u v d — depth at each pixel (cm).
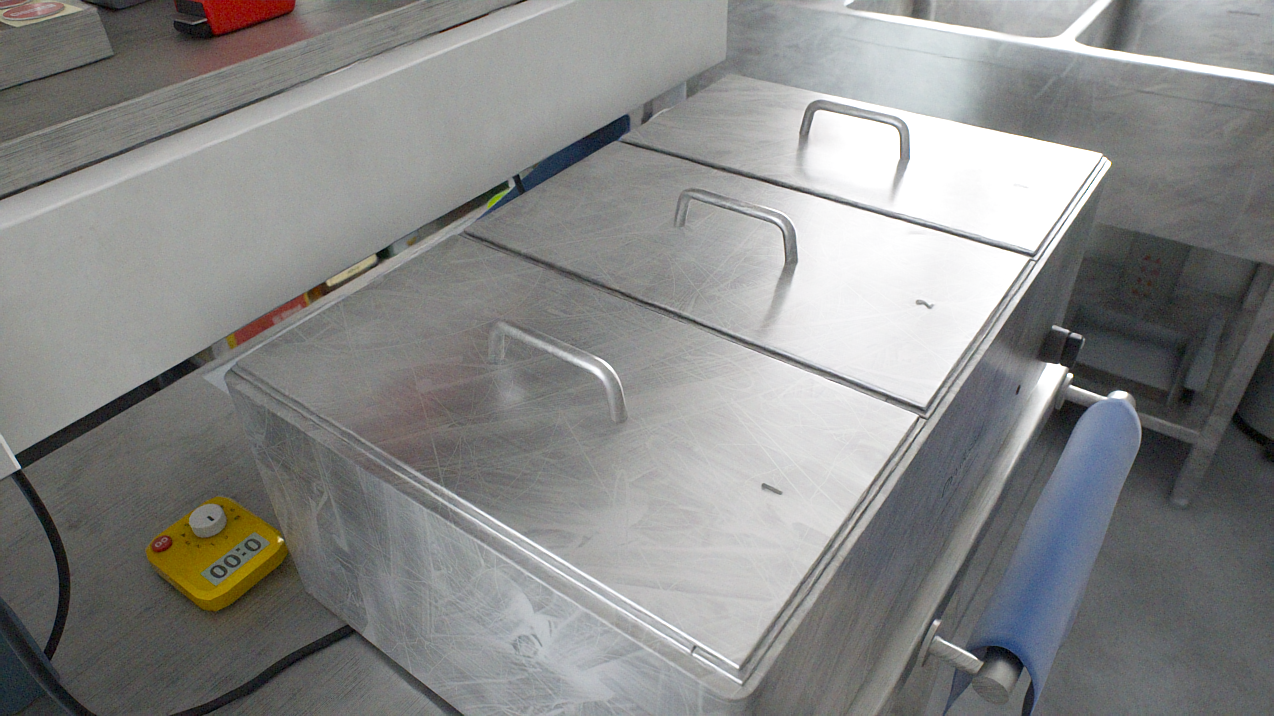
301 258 55.9
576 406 47.5
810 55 185.9
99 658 61.1
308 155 53.8
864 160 70.4
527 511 41.5
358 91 55.2
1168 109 150.1
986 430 62.4
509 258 60.2
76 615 64.1
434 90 60.2
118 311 47.4
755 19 189.0
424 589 48.4
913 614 61.5
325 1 61.6
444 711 56.9
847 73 182.8
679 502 41.6
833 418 45.9
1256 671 155.5
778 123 76.9
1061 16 199.1
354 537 51.2
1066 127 161.6
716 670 35.0
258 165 51.3
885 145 72.5
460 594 45.5
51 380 45.7
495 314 54.9
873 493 42.1
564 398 48.1
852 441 44.5
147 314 48.8
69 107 46.8
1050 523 68.2
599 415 46.8
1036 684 59.7
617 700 40.3
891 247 59.5
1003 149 71.0
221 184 49.8
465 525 41.9
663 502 41.7
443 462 44.4
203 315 51.6
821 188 66.7
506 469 43.8
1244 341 162.3
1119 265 230.2
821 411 46.4
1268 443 195.6
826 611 40.2
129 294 47.6
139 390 233.3
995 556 178.3
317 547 56.4
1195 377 180.3
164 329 49.9
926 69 172.3
